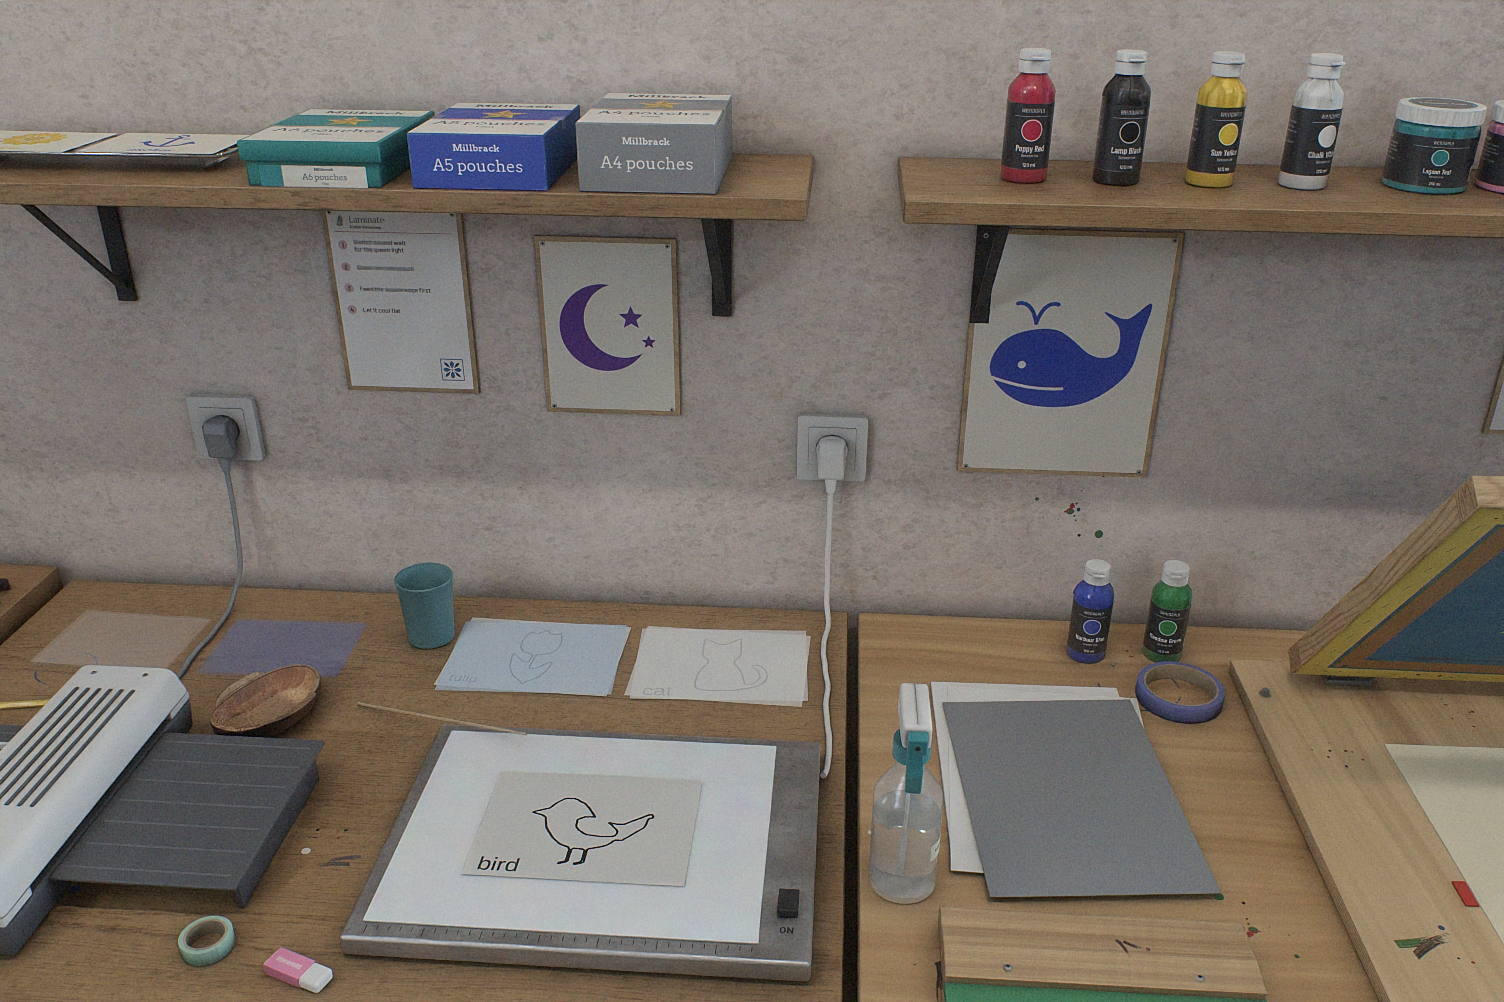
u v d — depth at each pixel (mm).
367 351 1477
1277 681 1417
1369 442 1447
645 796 1218
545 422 1508
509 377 1485
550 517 1566
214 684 1431
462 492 1559
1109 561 1539
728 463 1515
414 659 1479
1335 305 1378
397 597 1604
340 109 1357
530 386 1488
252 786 1213
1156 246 1358
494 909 1086
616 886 1112
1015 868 1164
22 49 1351
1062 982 1024
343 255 1426
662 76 1318
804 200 1167
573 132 1287
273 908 1124
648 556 1581
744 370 1460
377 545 1602
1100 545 1530
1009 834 1205
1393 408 1426
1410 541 1120
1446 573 1124
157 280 1460
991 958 1044
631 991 1044
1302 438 1450
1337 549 1511
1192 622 1570
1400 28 1248
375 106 1353
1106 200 1165
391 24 1313
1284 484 1477
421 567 1511
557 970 1063
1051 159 1329
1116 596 1561
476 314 1452
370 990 1043
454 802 1210
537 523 1571
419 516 1578
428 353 1473
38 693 1413
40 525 1624
